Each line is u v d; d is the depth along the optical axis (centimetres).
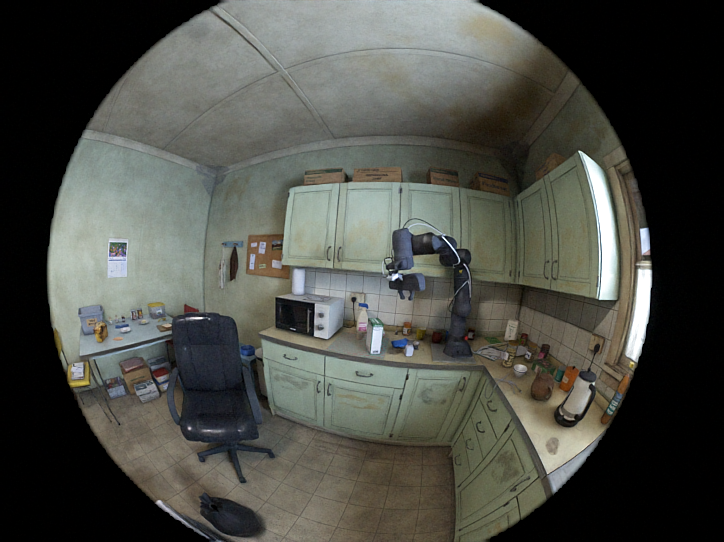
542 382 47.6
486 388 84.2
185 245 202.5
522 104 57.2
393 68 71.7
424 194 130.7
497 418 58.8
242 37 31.1
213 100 83.6
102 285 77.3
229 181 222.1
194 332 98.1
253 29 27.4
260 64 61.6
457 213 124.7
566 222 51.7
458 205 124.1
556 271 63.1
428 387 107.2
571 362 51.1
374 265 142.4
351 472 88.5
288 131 155.1
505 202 112.6
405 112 119.1
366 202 142.3
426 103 101.9
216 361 105.0
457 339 112.5
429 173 138.1
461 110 97.3
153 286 154.7
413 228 134.2
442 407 104.2
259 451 90.4
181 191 177.9
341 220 147.6
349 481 79.2
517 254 110.7
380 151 168.5
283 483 69.0
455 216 125.3
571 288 49.1
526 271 97.3
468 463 59.5
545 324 92.4
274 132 153.9
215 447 75.7
